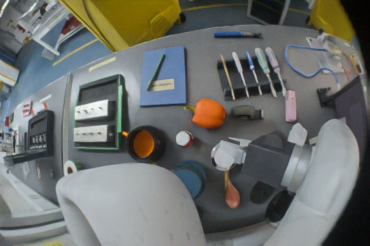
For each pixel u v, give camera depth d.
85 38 2.157
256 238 0.187
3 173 0.700
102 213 0.063
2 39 3.503
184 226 0.063
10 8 2.177
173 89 0.451
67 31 2.135
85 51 2.029
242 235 0.232
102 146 0.469
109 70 0.574
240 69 0.370
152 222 0.059
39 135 0.615
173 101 0.442
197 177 0.259
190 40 0.491
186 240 0.058
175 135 0.427
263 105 0.359
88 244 0.142
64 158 0.566
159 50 0.506
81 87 0.576
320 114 0.256
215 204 0.334
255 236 0.198
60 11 1.385
